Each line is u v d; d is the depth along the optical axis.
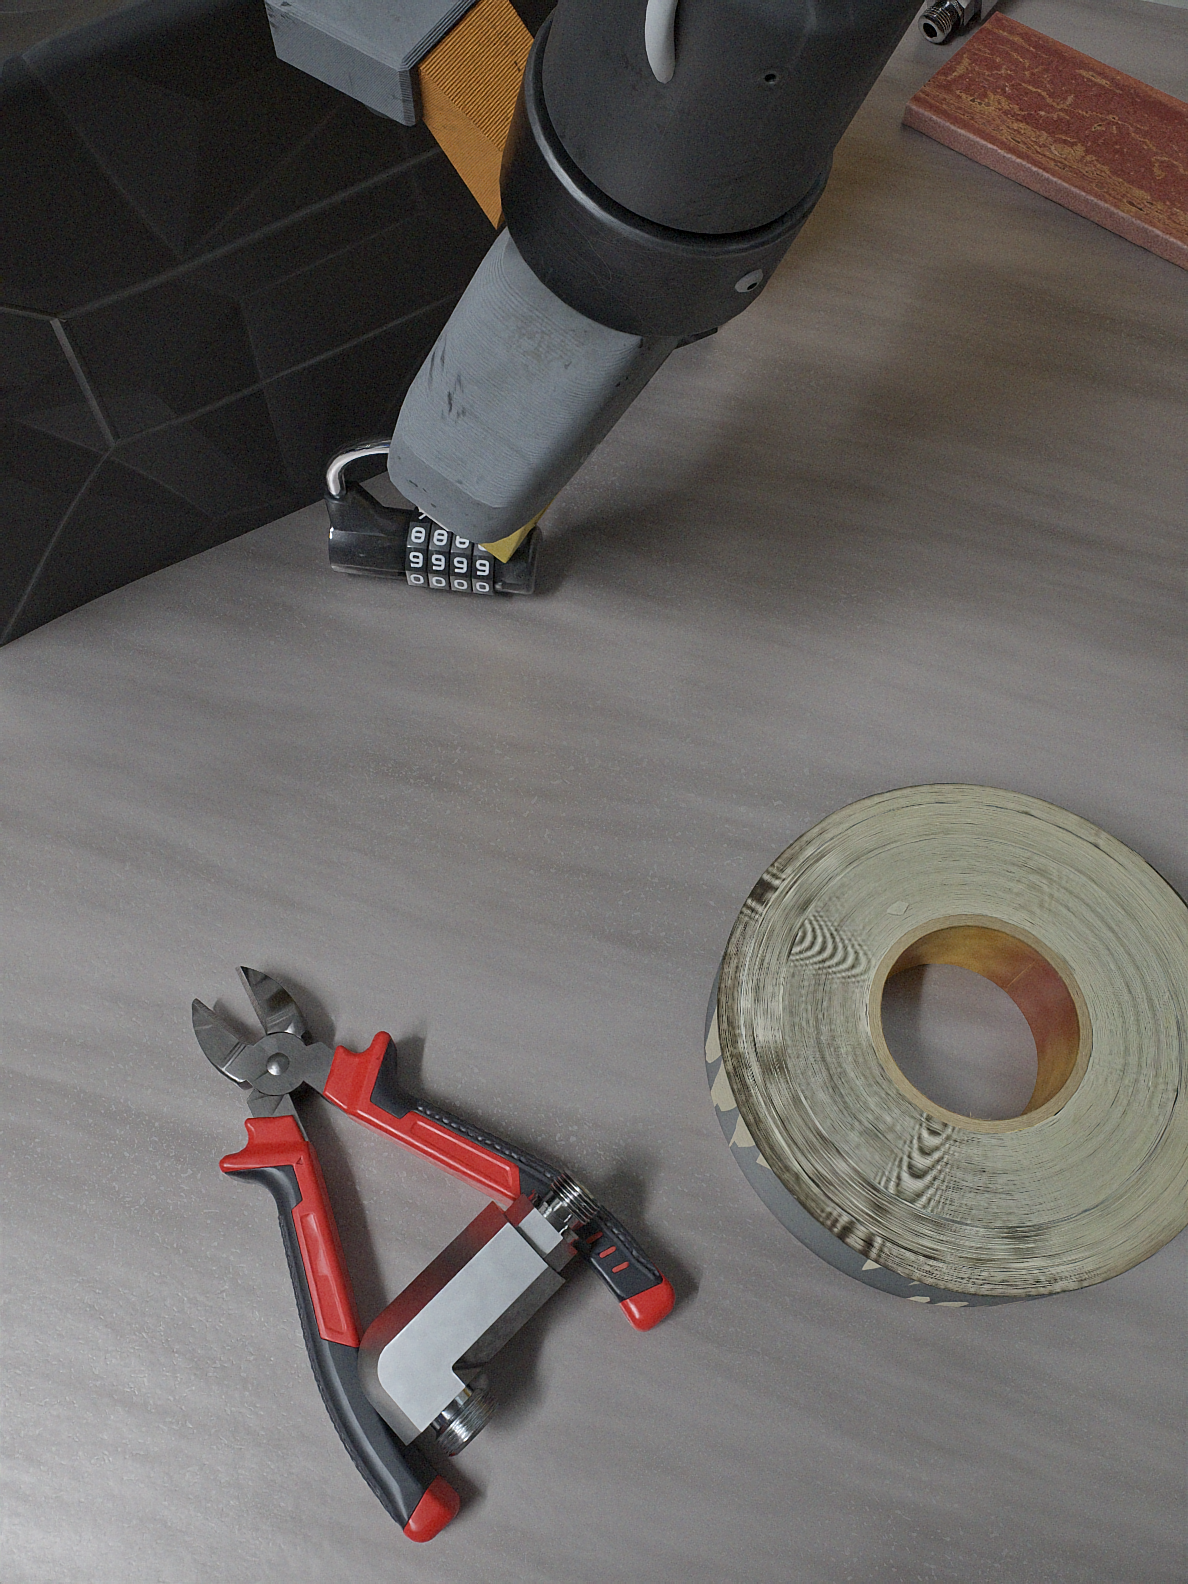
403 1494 0.332
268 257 0.375
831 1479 0.351
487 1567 0.341
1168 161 0.549
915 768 0.440
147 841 0.423
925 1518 0.348
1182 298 0.531
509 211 0.267
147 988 0.403
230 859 0.421
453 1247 0.345
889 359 0.514
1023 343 0.519
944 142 0.563
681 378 0.508
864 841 0.389
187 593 0.463
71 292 0.347
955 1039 0.402
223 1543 0.342
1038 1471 0.353
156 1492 0.346
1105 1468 0.353
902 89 0.579
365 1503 0.346
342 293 0.404
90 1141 0.384
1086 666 0.458
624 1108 0.391
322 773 0.435
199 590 0.463
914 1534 0.346
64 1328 0.363
